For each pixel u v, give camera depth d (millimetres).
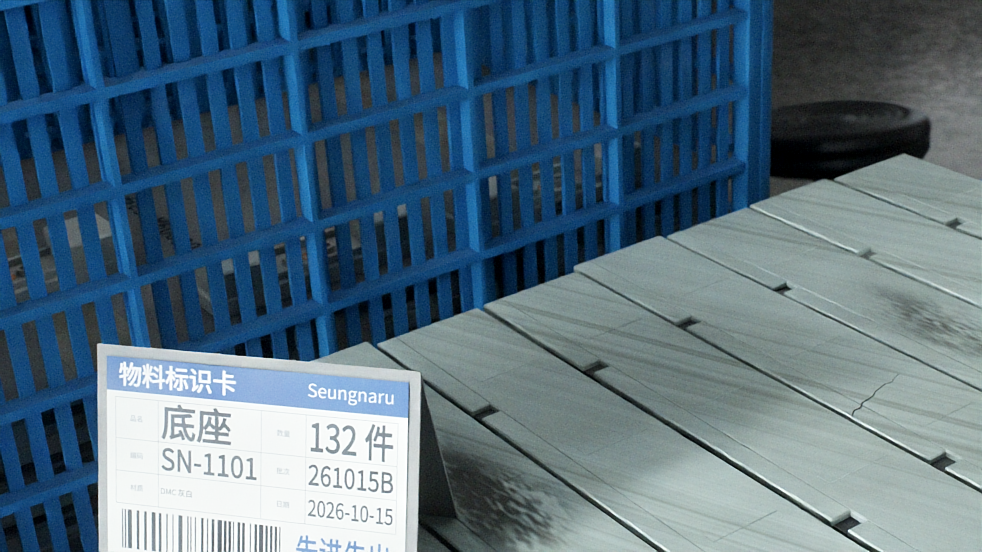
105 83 803
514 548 699
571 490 738
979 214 991
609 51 981
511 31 947
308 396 669
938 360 829
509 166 966
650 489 735
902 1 5968
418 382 655
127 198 1123
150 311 959
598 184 1070
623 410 800
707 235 985
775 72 5313
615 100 999
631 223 1056
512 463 761
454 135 947
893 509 710
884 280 916
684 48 1030
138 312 852
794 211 1010
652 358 847
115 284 838
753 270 937
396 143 1194
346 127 888
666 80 1031
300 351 935
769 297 904
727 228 993
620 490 735
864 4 5959
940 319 869
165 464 691
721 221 1003
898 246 956
